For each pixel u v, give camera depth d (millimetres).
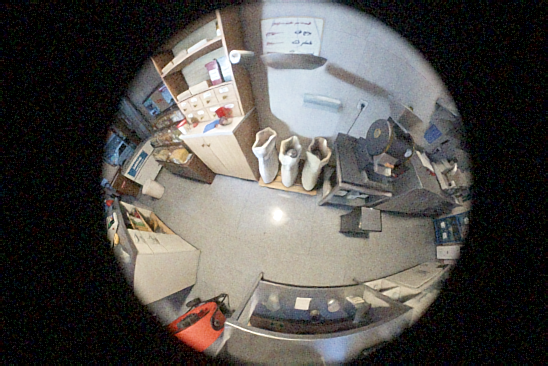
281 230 1128
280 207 1252
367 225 712
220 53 311
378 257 895
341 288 636
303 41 273
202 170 1139
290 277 876
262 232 1111
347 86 486
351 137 799
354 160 766
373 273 800
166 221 1024
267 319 480
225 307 609
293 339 156
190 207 1186
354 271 857
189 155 916
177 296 499
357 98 539
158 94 416
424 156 535
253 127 898
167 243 569
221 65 330
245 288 781
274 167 1136
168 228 907
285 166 990
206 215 1156
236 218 1170
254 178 1268
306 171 1050
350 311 418
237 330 163
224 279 802
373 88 412
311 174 978
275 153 1088
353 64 328
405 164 462
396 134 367
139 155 845
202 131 632
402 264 756
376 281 664
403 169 500
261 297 611
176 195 1258
